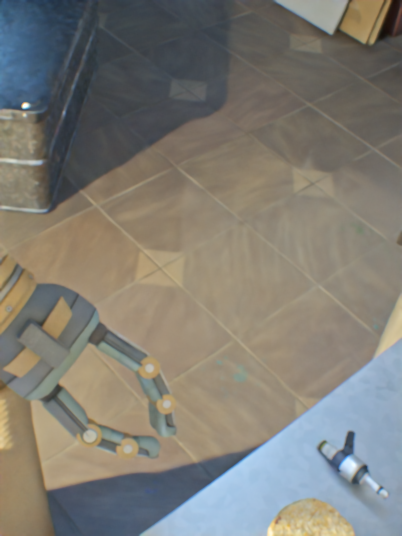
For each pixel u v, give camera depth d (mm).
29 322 453
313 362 1767
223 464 1569
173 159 2222
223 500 592
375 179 2241
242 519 582
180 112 2383
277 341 1800
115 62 2551
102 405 1642
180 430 1616
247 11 2875
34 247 1940
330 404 661
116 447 507
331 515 577
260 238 2033
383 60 2719
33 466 727
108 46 2619
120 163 2190
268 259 1980
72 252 1939
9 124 1800
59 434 1584
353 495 603
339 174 2241
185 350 1761
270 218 2085
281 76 2576
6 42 1959
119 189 2114
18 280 466
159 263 1938
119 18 2760
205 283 1905
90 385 1674
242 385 1708
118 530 1451
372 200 2175
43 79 1852
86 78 2337
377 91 2570
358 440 638
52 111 1892
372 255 2022
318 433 640
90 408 1634
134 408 1643
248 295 1890
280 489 602
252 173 2209
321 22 2817
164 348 1759
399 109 2508
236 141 2305
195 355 1753
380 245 2052
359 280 1956
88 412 1627
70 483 1510
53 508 1469
